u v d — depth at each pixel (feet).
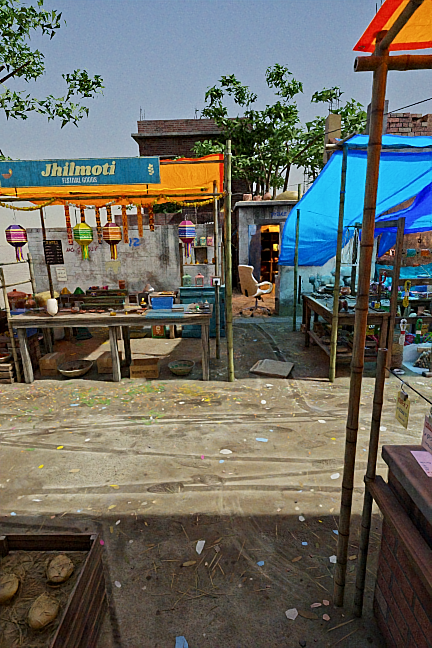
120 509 7.252
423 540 3.657
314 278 18.235
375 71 3.619
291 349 17.206
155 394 12.578
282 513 7.047
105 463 8.758
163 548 6.316
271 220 33.457
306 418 10.684
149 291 19.560
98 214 19.048
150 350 17.565
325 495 7.507
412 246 34.617
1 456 9.144
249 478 8.091
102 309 14.272
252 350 17.194
